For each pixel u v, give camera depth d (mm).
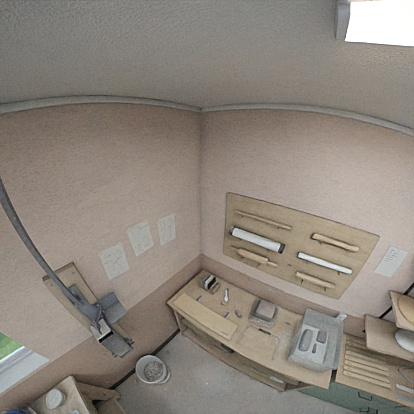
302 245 885
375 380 375
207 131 1027
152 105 694
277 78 379
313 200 777
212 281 1358
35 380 291
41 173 383
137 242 886
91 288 667
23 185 330
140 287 986
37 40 81
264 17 127
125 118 609
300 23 120
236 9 118
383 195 511
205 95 660
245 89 538
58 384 393
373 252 609
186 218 1220
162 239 1060
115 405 617
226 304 1238
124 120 609
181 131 920
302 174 769
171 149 905
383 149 445
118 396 761
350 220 669
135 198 802
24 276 357
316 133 642
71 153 466
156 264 1071
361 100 323
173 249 1189
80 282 578
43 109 307
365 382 400
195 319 1089
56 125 374
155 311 1190
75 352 557
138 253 910
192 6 113
